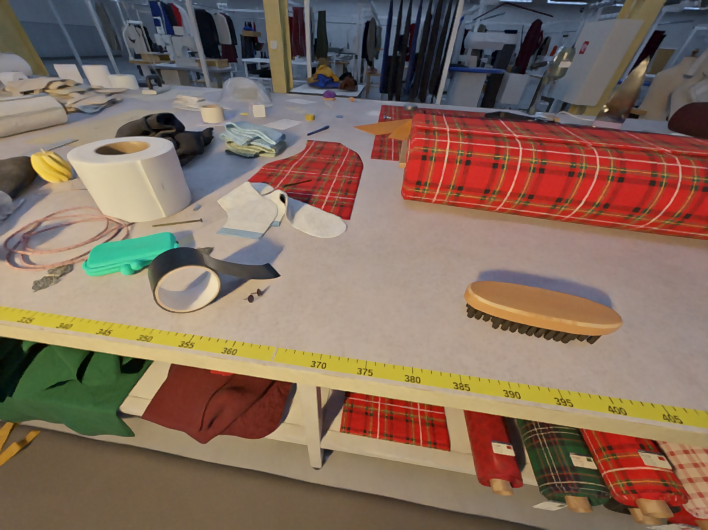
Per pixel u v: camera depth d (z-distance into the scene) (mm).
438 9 3077
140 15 14053
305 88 2816
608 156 451
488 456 658
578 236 507
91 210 501
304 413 614
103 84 1520
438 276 400
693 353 314
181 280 369
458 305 356
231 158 749
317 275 389
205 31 7062
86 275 368
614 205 460
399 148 889
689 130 1210
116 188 431
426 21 3125
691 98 2450
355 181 658
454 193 507
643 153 453
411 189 519
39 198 527
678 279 420
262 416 752
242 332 308
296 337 306
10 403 844
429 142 485
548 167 456
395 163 778
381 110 1396
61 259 391
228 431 726
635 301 377
